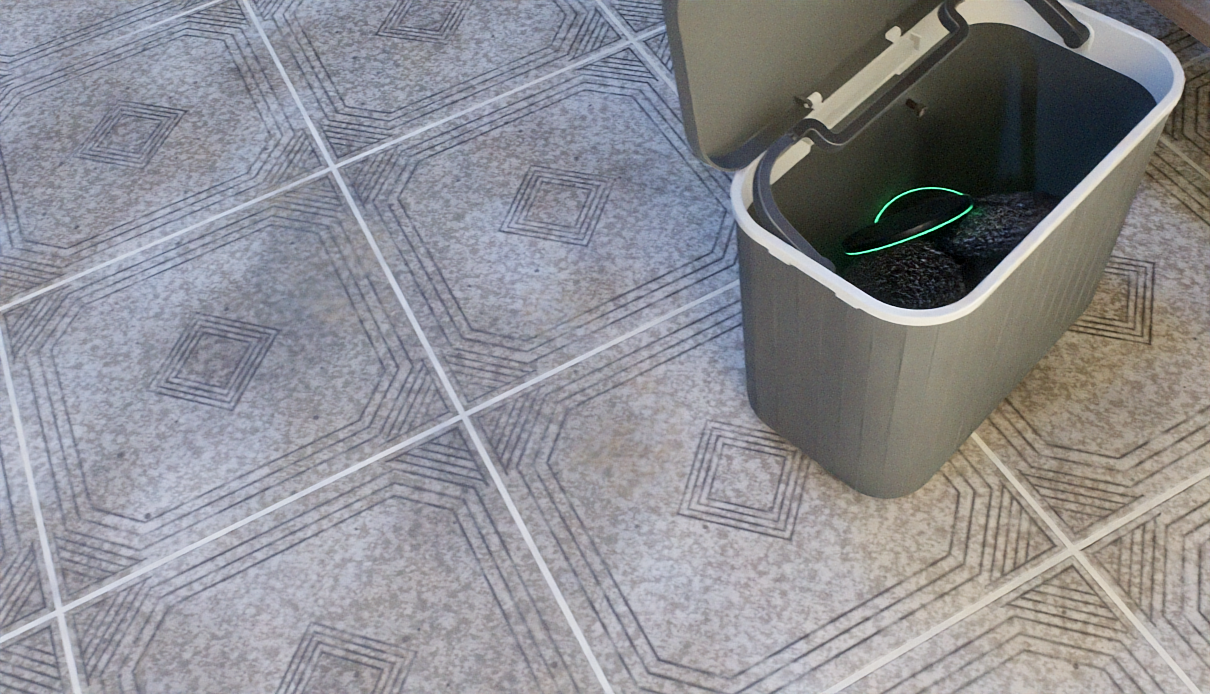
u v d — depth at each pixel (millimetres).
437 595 830
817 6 720
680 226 1020
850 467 811
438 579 837
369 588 838
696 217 1025
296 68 1206
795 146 756
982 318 680
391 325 985
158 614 842
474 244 1032
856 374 717
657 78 1141
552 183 1068
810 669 771
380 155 1114
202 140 1152
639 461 880
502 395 931
